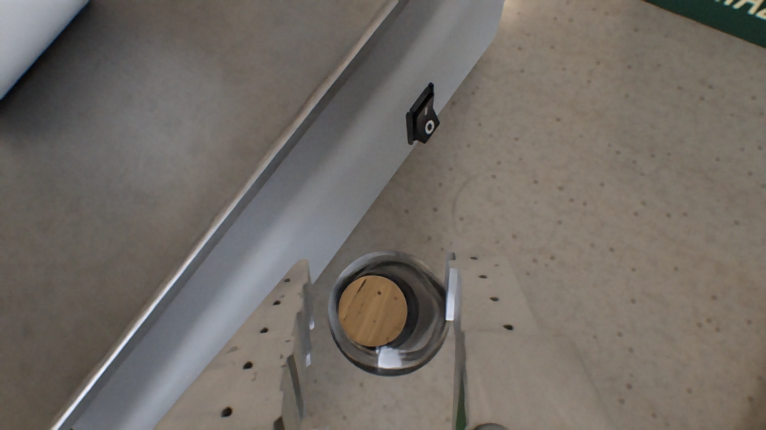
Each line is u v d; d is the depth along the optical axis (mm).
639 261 165
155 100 115
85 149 113
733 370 150
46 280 103
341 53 110
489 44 186
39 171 114
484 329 72
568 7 204
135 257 102
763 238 161
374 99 124
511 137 189
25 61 115
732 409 147
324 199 123
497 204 181
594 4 202
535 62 198
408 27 128
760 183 167
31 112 120
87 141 114
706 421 147
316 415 167
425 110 146
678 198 170
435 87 153
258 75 112
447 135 193
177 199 105
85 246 105
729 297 157
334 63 109
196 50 118
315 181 119
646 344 157
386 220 186
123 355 90
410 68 126
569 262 169
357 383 168
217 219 89
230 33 118
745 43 185
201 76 115
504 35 204
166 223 103
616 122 183
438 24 129
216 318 113
